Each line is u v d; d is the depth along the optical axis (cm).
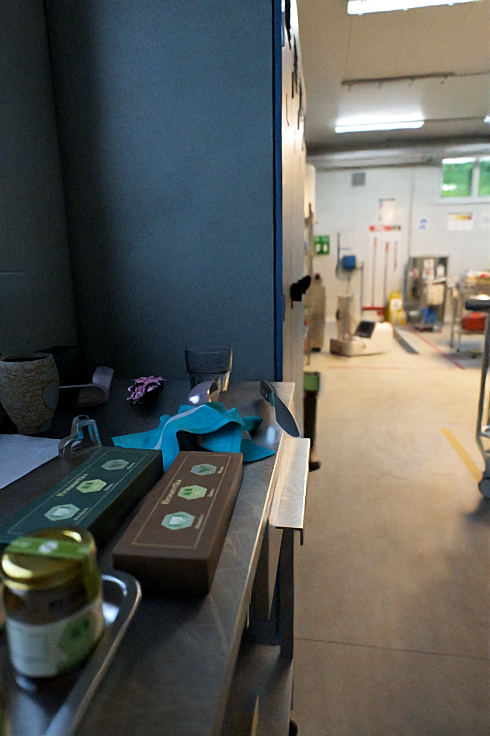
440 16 408.3
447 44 461.2
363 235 870.5
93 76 99.5
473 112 673.8
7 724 19.4
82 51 98.7
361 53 477.1
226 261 103.4
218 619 31.4
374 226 863.2
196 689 26.3
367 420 331.0
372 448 280.8
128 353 112.0
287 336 119.9
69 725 21.7
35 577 24.2
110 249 107.2
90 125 101.8
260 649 108.2
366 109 651.0
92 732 23.9
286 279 113.6
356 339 569.4
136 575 34.1
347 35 438.9
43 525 37.8
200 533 36.2
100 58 98.5
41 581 24.3
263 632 123.0
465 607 150.2
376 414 343.7
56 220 104.2
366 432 307.6
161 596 33.7
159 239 104.8
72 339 111.7
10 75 88.2
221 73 95.2
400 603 152.6
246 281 103.6
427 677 125.2
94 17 96.9
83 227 107.1
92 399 78.0
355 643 136.9
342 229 874.3
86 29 97.7
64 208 107.3
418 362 519.2
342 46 460.9
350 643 136.9
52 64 100.3
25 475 54.1
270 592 52.2
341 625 143.8
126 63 97.8
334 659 131.5
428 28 428.9
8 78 87.7
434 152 780.9
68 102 101.5
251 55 93.6
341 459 265.9
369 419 333.0
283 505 61.5
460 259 851.9
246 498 47.7
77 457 59.0
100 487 44.2
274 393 70.8
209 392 74.0
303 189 196.3
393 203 849.7
